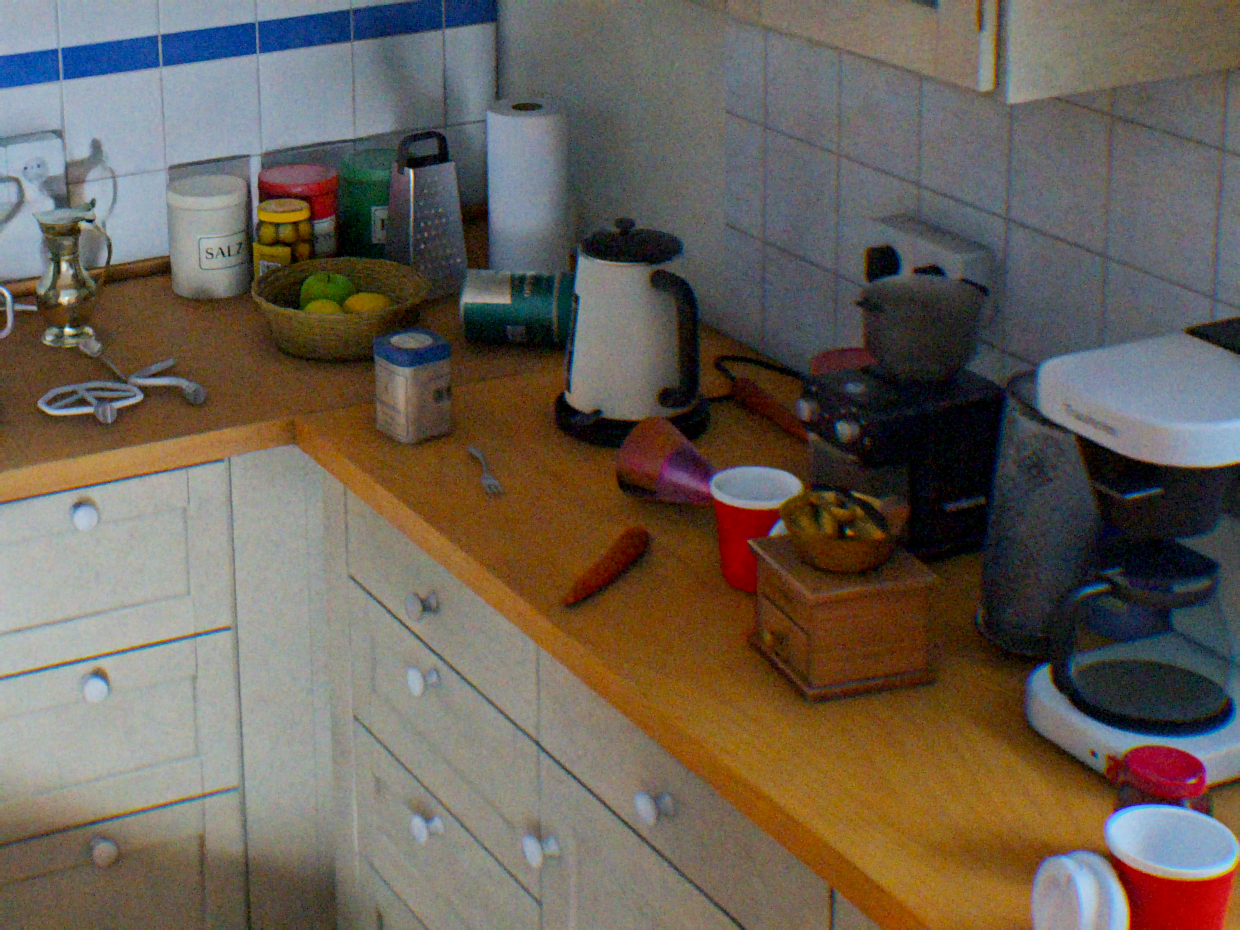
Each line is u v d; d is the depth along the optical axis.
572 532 2.699
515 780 2.663
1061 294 2.643
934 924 1.961
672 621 2.485
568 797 2.554
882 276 2.825
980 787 2.155
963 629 2.439
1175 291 2.484
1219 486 2.101
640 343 2.900
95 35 3.531
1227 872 1.842
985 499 2.589
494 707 2.691
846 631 2.312
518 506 2.772
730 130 3.192
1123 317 2.559
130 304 3.502
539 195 3.407
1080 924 1.838
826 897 2.130
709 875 2.309
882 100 2.888
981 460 2.576
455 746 2.811
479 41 3.757
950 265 2.740
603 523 2.718
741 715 2.296
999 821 2.101
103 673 3.067
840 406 2.564
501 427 2.997
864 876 2.037
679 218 3.350
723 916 2.295
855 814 2.123
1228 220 2.405
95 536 3.032
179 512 3.067
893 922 2.007
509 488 2.821
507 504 2.779
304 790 3.232
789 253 3.105
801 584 2.308
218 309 3.463
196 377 3.210
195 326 3.400
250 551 3.130
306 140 3.686
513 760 2.662
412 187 3.428
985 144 2.727
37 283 3.359
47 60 3.512
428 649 2.830
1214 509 2.115
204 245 3.486
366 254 3.598
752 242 3.179
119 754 3.107
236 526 3.115
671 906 2.383
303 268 3.403
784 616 2.360
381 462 2.911
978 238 2.759
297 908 3.266
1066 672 2.156
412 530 2.779
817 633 2.305
